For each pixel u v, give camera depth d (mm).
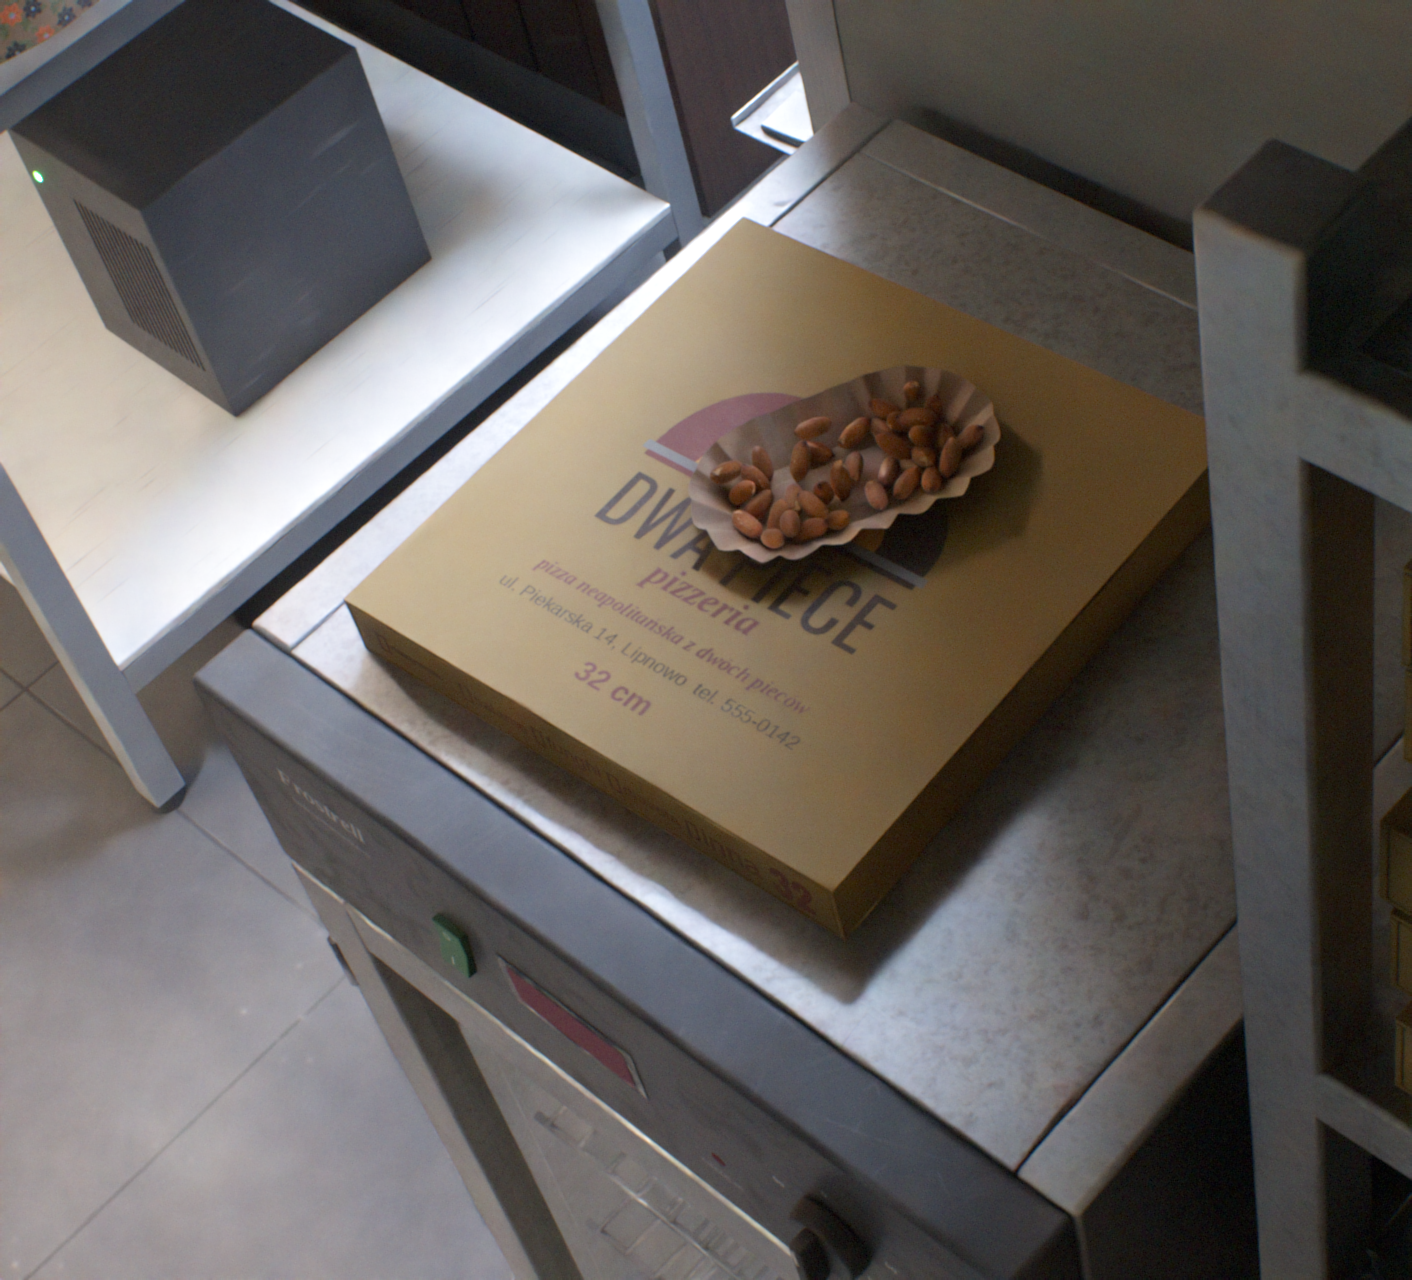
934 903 1261
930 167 1585
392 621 1382
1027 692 1294
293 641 1444
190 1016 2740
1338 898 886
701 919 1280
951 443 1357
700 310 1484
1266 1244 1102
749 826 1257
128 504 2895
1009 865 1266
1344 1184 1042
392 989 1623
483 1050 1727
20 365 3073
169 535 2853
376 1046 2674
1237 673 809
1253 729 825
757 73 3291
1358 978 940
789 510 1355
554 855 1321
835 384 1428
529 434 1449
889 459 1373
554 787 1347
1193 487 1340
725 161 3324
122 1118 2678
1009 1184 1163
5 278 3177
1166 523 1334
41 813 2950
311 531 2864
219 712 1443
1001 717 1284
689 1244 1932
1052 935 1238
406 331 2984
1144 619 1343
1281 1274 1112
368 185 2925
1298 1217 1059
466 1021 1522
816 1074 1216
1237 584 776
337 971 2741
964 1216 1158
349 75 2831
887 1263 1235
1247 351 696
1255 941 922
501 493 1425
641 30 2867
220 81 2826
